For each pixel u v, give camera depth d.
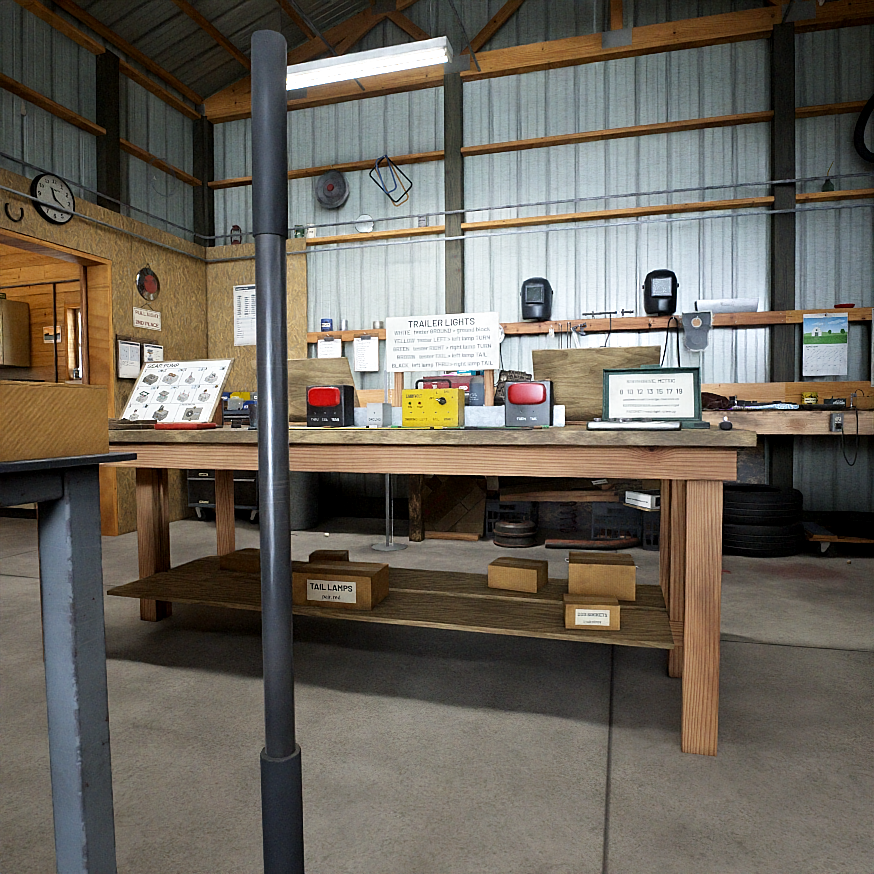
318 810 1.393
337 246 5.401
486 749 1.649
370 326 5.327
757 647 2.338
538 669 2.168
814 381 4.387
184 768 1.559
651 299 4.428
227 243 5.694
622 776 1.516
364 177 5.284
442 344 2.207
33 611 2.819
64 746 0.731
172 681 2.078
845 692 1.945
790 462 4.361
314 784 1.493
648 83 4.615
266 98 0.596
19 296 5.996
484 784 1.490
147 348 4.848
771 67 4.339
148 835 1.303
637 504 4.000
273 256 0.606
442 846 1.273
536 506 4.607
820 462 4.395
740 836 1.286
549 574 3.449
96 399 0.747
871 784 1.454
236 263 5.513
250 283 5.481
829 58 4.265
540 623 2.010
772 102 4.329
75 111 4.368
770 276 4.444
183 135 5.508
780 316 4.307
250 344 5.501
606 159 4.740
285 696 0.625
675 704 1.890
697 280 4.577
